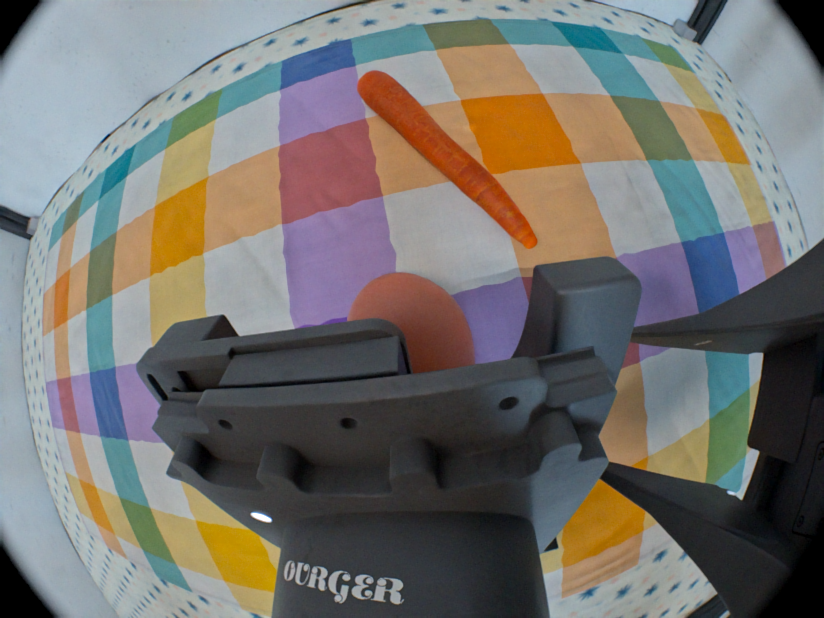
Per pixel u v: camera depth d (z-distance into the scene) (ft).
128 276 0.718
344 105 0.716
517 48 0.708
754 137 0.592
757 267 0.537
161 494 0.608
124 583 0.547
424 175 0.662
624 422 0.543
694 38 0.660
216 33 0.738
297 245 0.665
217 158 0.736
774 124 0.475
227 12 0.651
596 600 0.455
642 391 0.548
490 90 0.686
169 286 0.691
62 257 0.811
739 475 0.445
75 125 0.684
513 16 0.741
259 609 0.529
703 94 0.638
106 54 0.485
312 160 0.696
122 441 0.644
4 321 0.670
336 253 0.653
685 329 0.247
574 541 0.507
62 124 0.602
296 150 0.705
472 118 0.676
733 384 0.507
